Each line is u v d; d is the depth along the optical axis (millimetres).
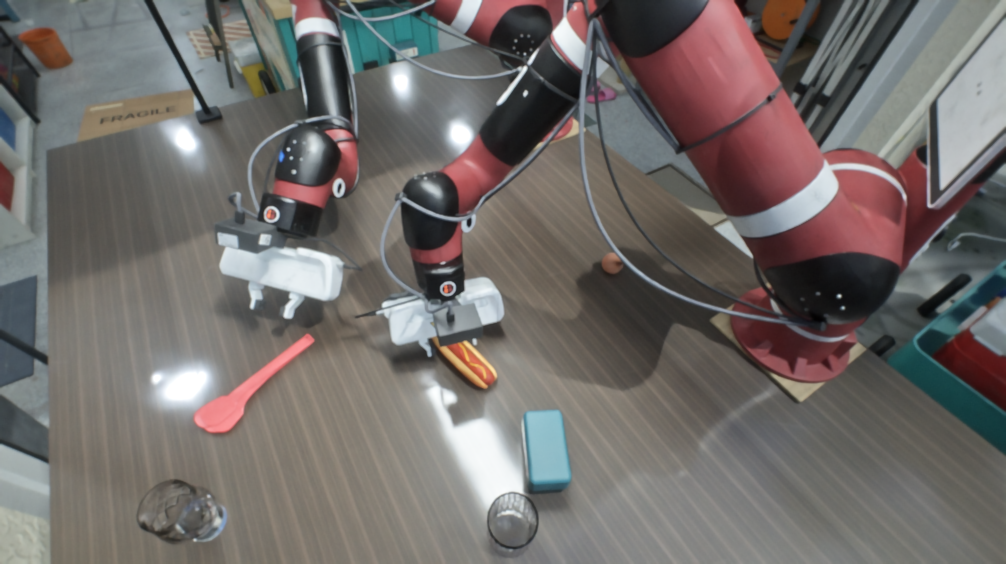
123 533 636
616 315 891
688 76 426
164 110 2743
